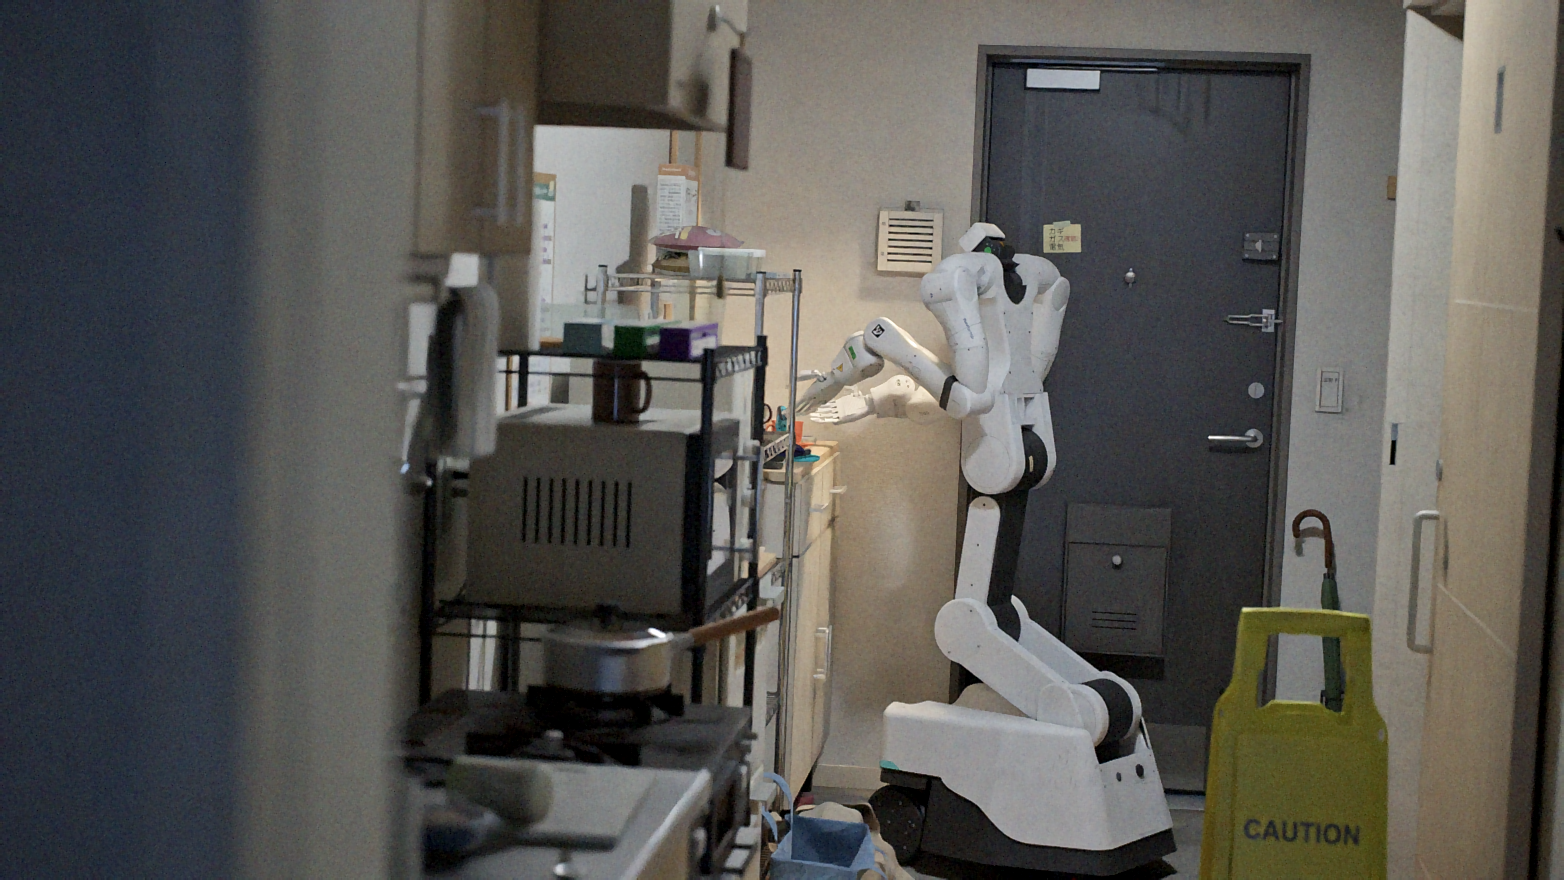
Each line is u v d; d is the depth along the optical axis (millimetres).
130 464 810
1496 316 3806
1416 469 5094
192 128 745
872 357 5856
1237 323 6569
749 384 4764
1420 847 4335
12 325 812
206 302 749
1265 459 6586
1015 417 5786
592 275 5007
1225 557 6618
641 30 2822
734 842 3295
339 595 840
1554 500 3519
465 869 2387
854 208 6524
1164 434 6615
